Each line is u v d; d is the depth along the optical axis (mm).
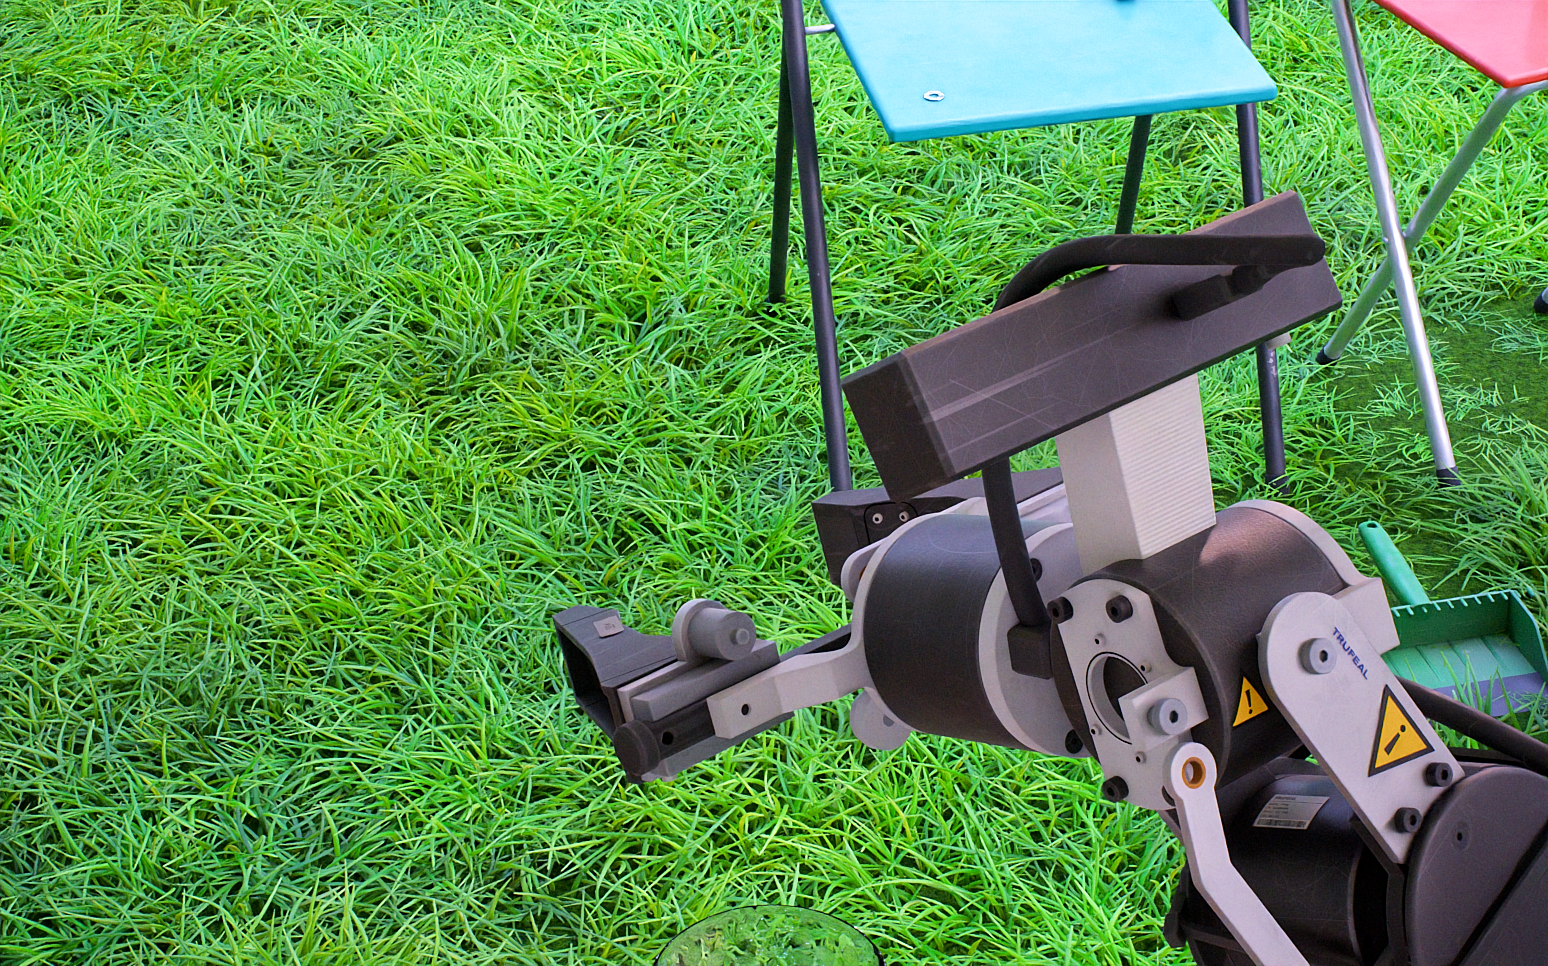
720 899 2452
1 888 2545
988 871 2526
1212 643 685
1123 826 2578
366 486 3021
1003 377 677
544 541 2930
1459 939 704
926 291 3340
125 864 2548
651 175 3534
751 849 2534
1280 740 702
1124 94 2734
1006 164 3564
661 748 758
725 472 3055
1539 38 2825
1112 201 3520
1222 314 712
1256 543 707
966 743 2657
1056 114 2715
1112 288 697
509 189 3462
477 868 2539
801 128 2885
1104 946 2405
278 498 3001
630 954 2421
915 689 764
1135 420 698
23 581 2863
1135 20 2862
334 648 2765
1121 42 2823
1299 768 778
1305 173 3527
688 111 3722
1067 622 710
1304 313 724
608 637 811
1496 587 2857
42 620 2806
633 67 3827
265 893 2514
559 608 2839
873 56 2812
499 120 3658
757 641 783
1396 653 2783
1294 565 704
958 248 3383
